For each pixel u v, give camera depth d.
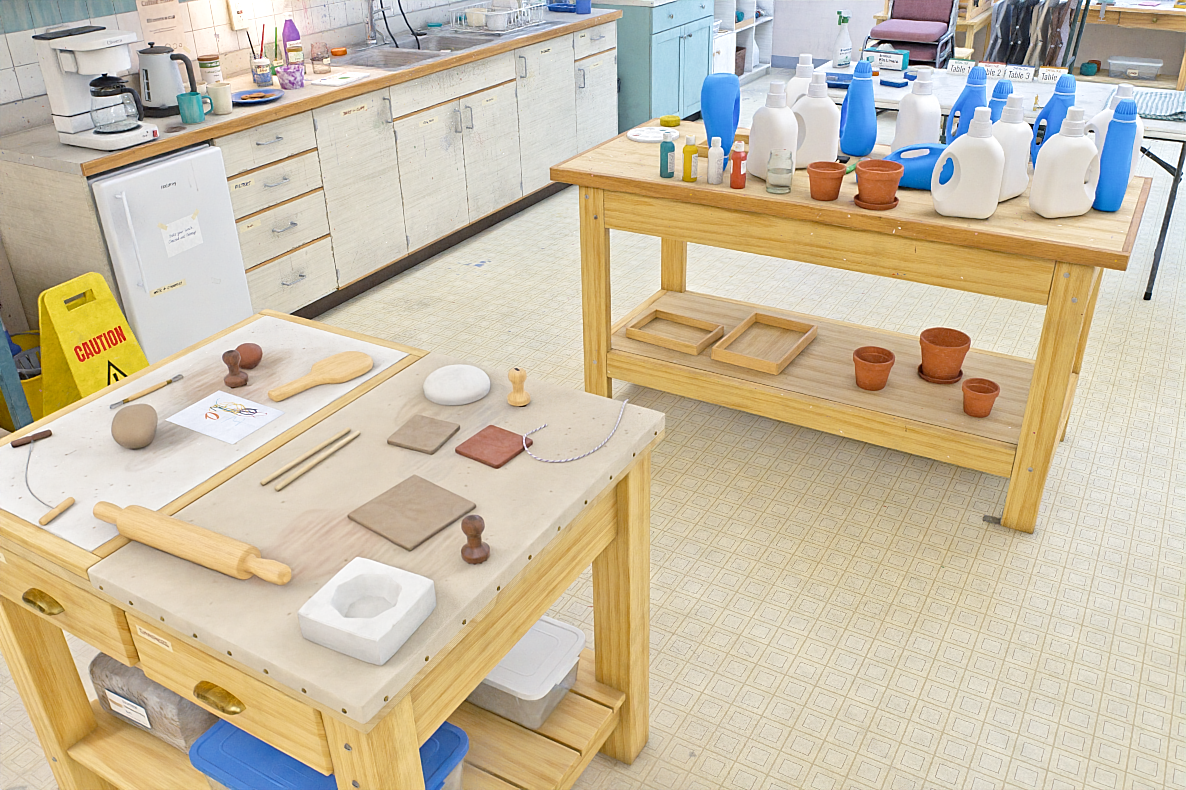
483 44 4.659
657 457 3.180
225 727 1.745
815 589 2.601
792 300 4.236
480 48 4.581
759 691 2.293
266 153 3.664
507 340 3.958
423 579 1.322
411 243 4.500
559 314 4.165
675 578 2.655
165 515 1.460
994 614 2.497
